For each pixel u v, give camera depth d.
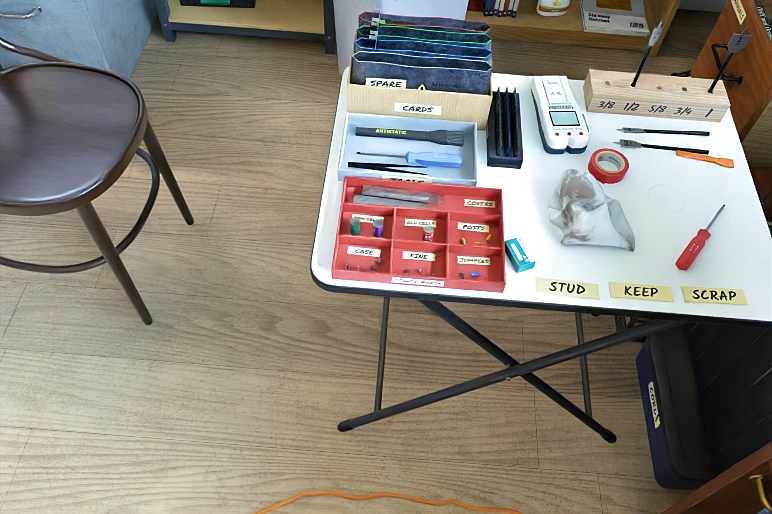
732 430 1.200
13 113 1.315
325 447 1.416
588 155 1.032
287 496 1.355
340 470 1.390
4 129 1.289
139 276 1.641
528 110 1.084
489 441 1.440
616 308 0.875
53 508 1.322
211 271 1.658
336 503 1.351
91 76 1.384
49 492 1.339
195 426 1.430
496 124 1.030
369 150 1.013
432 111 1.026
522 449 1.433
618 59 2.208
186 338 1.549
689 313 0.874
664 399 1.348
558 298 0.878
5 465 1.365
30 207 1.179
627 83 1.077
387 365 1.532
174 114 1.969
